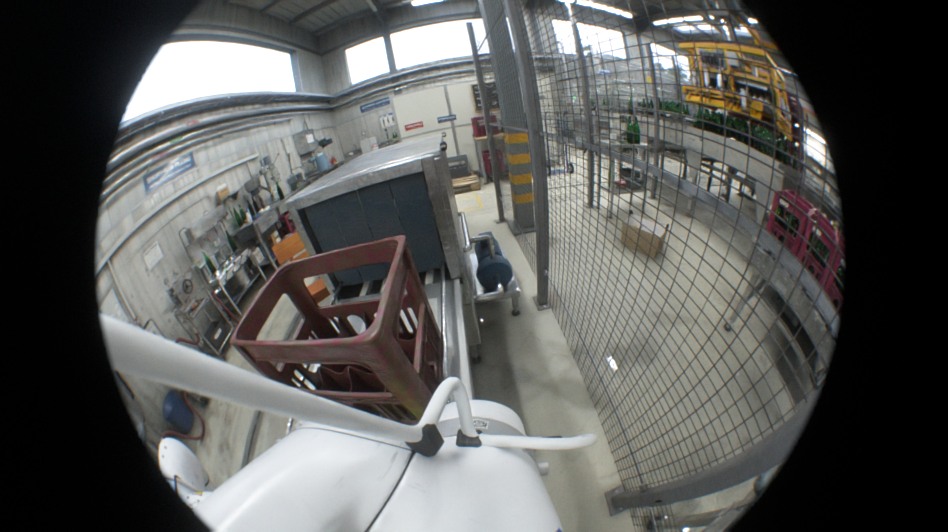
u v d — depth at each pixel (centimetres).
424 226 85.5
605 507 49.8
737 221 20.3
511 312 162.3
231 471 51.7
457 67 562.9
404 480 5.1
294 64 358.7
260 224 240.1
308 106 427.1
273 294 48.9
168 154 87.7
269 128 311.6
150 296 74.5
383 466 5.3
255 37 175.0
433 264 94.5
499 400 111.4
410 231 86.0
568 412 97.3
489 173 398.3
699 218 213.4
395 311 41.1
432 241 89.1
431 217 84.0
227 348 157.9
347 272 92.4
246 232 235.9
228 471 50.1
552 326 145.4
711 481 12.2
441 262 93.1
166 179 96.8
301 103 413.4
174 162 105.3
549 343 135.4
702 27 227.2
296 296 58.2
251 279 236.1
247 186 247.2
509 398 111.3
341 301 96.2
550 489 66.3
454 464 7.0
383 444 6.3
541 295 156.4
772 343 61.0
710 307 115.6
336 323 67.6
